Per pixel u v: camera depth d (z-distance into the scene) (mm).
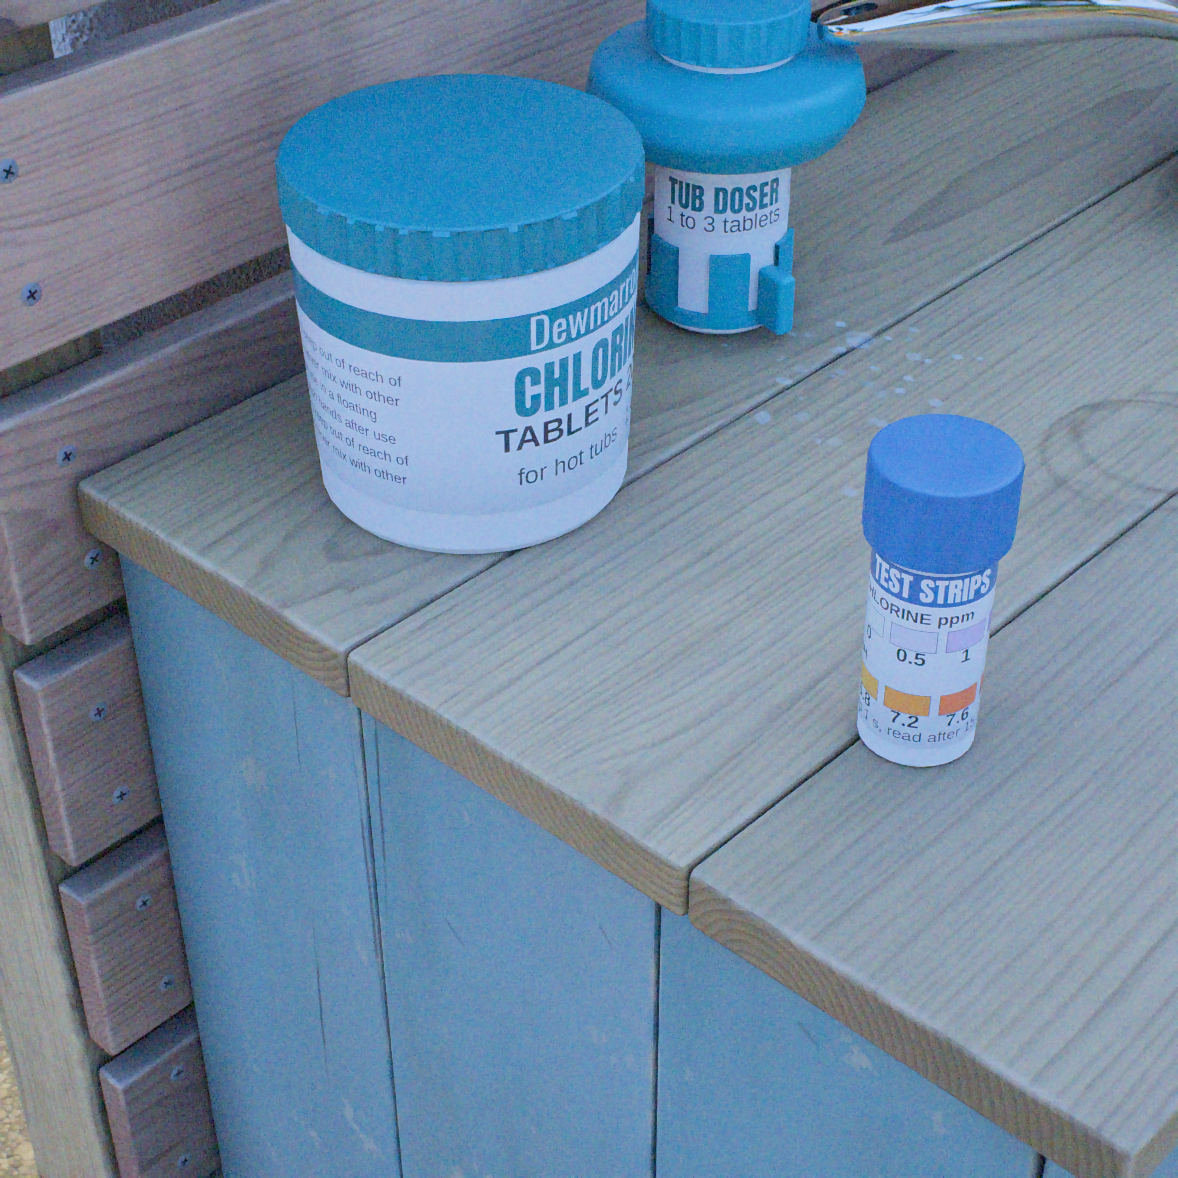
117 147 710
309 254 666
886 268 874
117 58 696
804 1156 635
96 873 862
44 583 765
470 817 684
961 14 778
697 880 589
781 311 810
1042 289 858
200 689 781
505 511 701
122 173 716
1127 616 682
